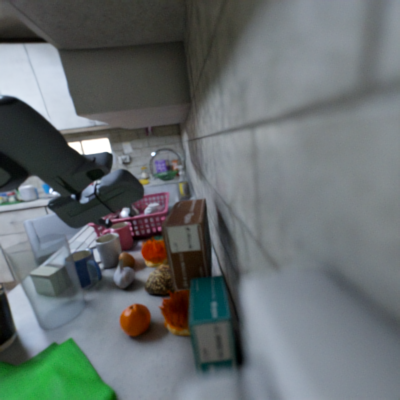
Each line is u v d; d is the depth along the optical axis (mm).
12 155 365
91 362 383
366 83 64
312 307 74
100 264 712
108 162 436
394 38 55
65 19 439
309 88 89
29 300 578
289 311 73
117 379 349
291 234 125
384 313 70
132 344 405
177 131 2521
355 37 65
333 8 72
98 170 422
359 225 74
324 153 86
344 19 68
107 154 452
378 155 63
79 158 426
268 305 77
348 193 76
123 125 960
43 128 370
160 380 338
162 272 548
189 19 401
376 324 65
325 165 86
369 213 69
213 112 306
